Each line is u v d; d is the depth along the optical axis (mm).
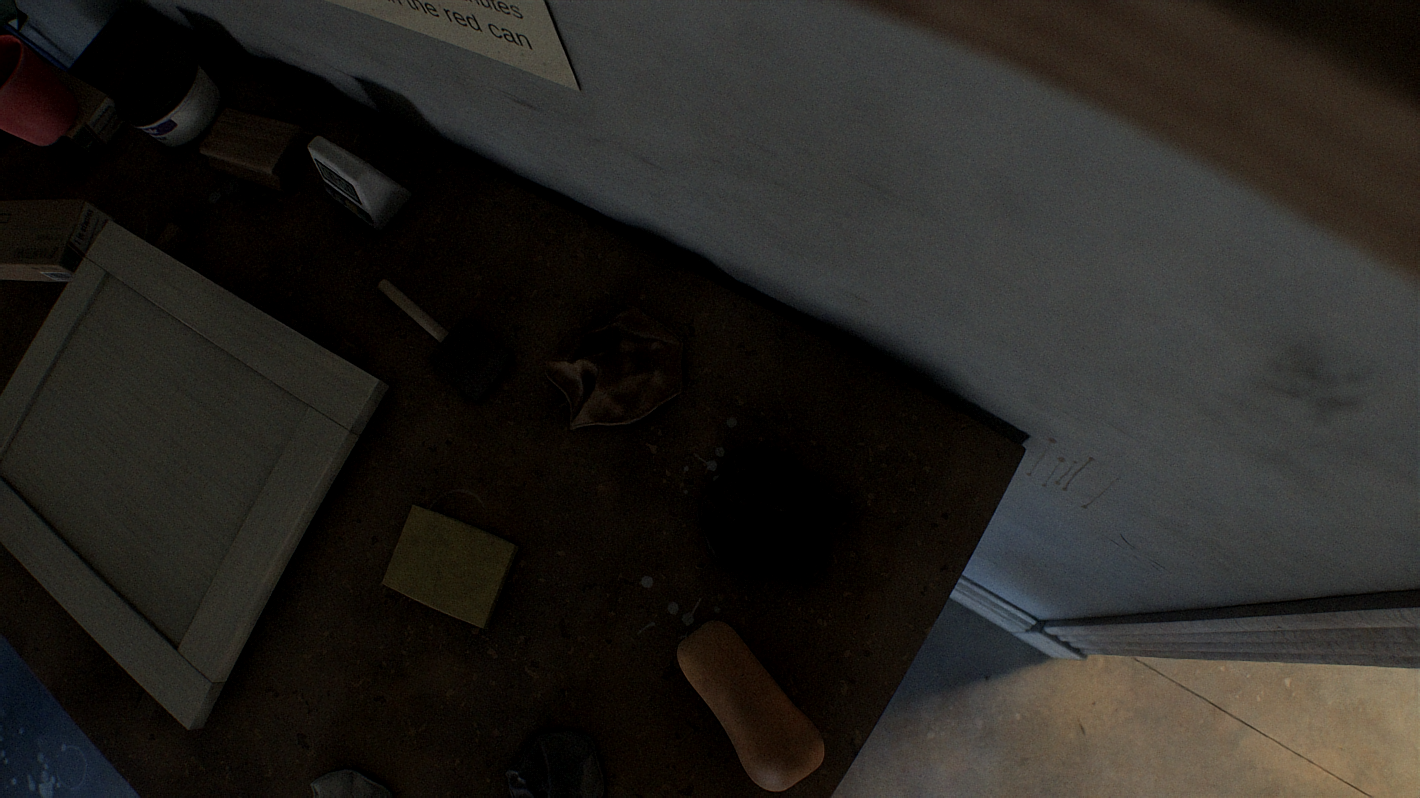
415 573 596
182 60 721
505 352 632
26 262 709
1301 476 378
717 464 597
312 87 783
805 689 547
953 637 1332
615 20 384
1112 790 1220
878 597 556
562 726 563
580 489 607
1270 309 288
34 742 1523
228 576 590
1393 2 55
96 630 596
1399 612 400
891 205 405
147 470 635
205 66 807
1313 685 1203
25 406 673
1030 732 1270
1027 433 572
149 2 804
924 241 419
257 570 588
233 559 593
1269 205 242
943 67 288
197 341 661
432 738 573
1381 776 1140
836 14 294
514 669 578
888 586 557
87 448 653
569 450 616
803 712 543
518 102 546
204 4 704
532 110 547
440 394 645
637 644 571
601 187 615
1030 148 300
